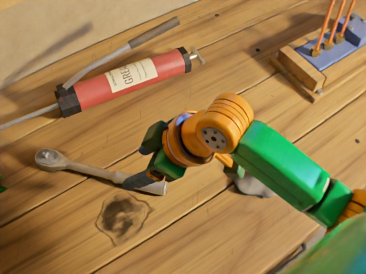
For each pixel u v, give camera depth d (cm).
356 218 17.7
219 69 87.6
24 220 64.7
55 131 76.3
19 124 77.0
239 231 65.2
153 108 80.4
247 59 89.9
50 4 77.0
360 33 85.6
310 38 87.9
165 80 85.1
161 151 50.3
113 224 65.3
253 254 62.8
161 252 62.7
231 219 66.5
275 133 43.2
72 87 75.7
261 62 89.5
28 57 82.8
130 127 77.4
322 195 41.3
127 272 60.4
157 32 74.1
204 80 85.4
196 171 72.0
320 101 83.1
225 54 90.6
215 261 62.0
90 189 69.0
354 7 105.4
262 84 85.3
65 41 86.5
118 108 80.2
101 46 91.2
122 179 68.1
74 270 60.1
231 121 41.5
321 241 17.8
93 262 61.1
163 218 66.3
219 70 87.4
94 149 74.1
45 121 77.7
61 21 81.9
